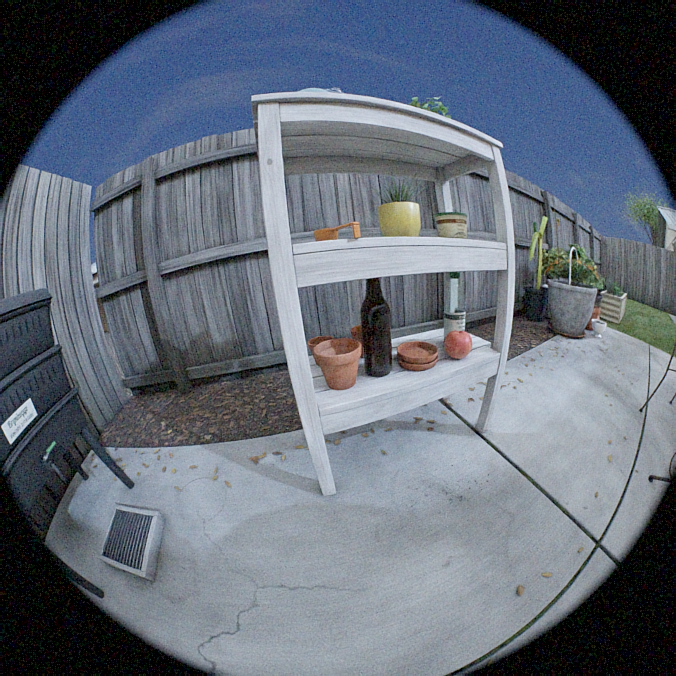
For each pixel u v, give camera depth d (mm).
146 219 833
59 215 395
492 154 379
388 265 403
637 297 1881
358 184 1187
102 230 795
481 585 193
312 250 360
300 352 404
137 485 488
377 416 502
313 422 456
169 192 898
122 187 730
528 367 993
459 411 819
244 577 284
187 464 648
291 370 409
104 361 915
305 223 1190
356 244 375
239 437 826
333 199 1184
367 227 1285
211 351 1257
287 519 474
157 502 448
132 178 762
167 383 1223
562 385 753
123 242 886
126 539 240
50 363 255
